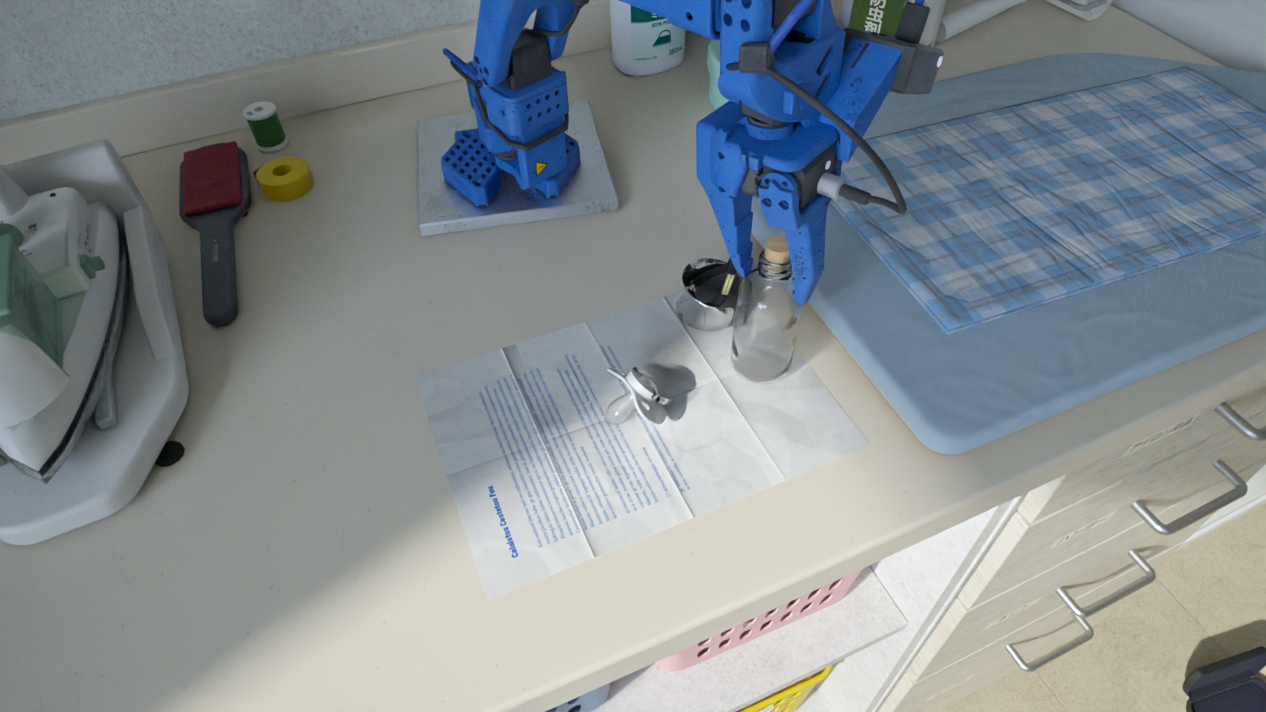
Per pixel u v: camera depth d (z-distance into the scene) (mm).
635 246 585
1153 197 575
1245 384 514
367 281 561
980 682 1091
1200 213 562
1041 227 551
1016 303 498
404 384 496
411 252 582
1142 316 497
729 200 418
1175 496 769
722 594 401
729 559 414
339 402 487
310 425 475
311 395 491
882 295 511
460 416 479
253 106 656
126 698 366
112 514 433
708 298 547
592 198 605
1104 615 1157
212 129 685
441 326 531
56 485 420
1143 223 554
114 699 366
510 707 366
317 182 643
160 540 423
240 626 390
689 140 680
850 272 526
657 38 726
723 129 381
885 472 450
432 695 368
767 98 351
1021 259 528
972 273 519
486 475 450
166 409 459
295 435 470
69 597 400
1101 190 581
